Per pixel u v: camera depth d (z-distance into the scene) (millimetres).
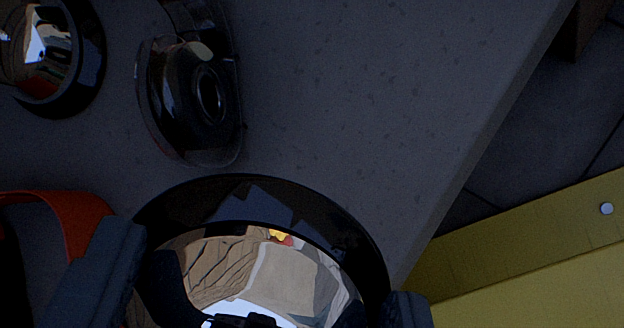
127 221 158
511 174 989
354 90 361
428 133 353
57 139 428
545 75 948
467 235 1012
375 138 362
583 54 927
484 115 343
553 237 973
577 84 937
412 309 172
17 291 452
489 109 342
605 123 936
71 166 429
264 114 380
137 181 416
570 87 941
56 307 128
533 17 326
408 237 368
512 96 367
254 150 387
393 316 173
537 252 985
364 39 354
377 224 372
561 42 847
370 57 355
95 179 425
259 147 385
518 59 333
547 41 361
